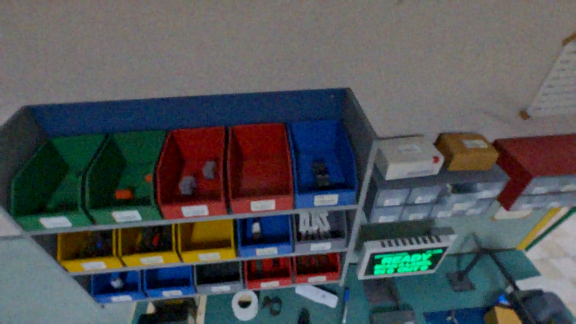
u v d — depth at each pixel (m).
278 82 0.637
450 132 0.777
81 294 1.151
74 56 0.562
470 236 1.135
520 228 1.130
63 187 0.667
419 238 0.847
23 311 1.197
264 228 0.777
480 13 0.581
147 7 0.519
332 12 0.554
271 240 0.749
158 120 0.664
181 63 0.590
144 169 0.709
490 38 0.617
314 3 0.541
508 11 0.583
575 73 0.690
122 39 0.550
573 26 0.616
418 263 0.888
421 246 0.832
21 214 0.563
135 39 0.552
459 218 1.047
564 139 0.799
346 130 0.673
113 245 0.726
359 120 0.577
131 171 0.704
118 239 0.684
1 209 0.537
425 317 1.013
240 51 0.586
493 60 0.651
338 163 0.718
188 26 0.546
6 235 0.882
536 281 1.054
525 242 1.201
